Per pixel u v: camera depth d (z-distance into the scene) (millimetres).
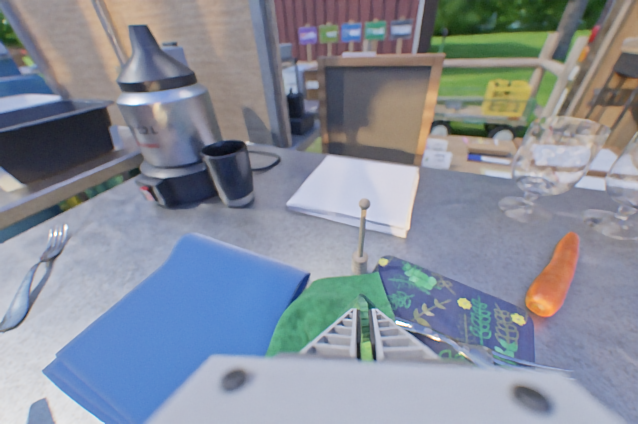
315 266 323
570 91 1861
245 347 239
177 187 440
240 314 265
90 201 489
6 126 640
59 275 335
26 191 539
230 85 719
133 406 204
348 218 387
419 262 319
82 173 598
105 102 667
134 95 376
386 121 646
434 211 403
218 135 473
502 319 252
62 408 212
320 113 702
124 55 803
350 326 115
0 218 487
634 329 238
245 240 372
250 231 388
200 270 313
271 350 223
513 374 52
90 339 252
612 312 253
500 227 364
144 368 227
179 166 437
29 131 536
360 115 665
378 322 112
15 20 927
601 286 277
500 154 875
